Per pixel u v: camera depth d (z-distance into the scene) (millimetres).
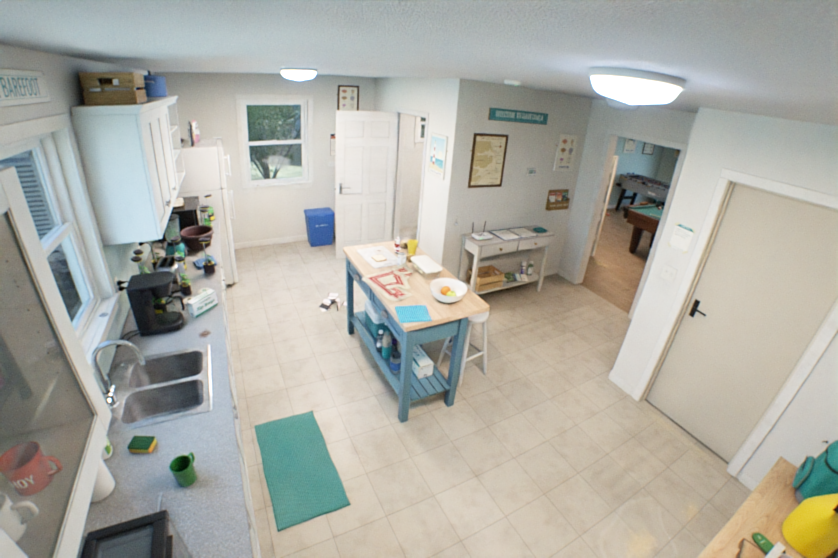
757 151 2062
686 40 572
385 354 3095
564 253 5218
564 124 4325
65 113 1547
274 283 4511
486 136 3870
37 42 1070
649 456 2546
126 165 1831
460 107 3605
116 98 1779
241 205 5109
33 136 1248
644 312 2963
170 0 573
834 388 1835
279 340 3534
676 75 1021
